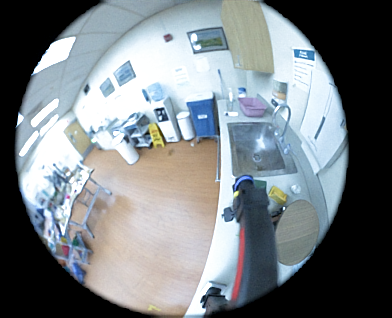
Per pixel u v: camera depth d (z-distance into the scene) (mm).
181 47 1137
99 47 820
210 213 1120
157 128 2271
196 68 1403
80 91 2055
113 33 664
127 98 2152
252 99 906
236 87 1449
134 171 2084
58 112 1722
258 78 822
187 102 1533
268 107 774
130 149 2110
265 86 724
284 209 163
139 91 1966
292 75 255
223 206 413
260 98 928
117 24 483
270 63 414
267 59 402
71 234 895
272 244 51
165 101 1754
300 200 139
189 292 317
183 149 2130
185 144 2223
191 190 1448
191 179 1585
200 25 737
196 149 2021
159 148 2393
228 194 447
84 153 3923
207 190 1373
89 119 3142
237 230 304
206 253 736
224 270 178
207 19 613
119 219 1302
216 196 1265
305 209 106
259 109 717
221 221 363
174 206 1331
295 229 92
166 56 1307
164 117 2041
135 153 2263
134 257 776
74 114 3101
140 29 836
